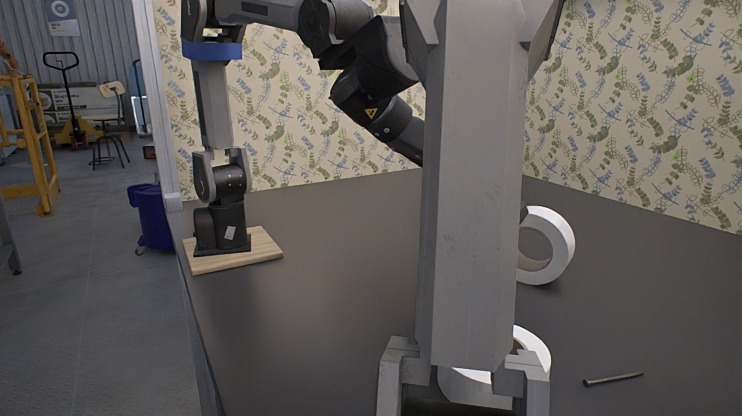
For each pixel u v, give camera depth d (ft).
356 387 1.628
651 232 2.962
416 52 0.816
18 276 8.055
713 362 1.720
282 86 3.930
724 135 2.880
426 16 0.742
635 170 3.435
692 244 2.767
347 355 1.803
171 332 6.304
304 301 2.209
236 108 3.809
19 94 10.327
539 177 4.277
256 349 1.852
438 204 0.725
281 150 4.081
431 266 0.737
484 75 0.703
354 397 1.580
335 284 2.368
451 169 0.719
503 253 0.712
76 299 7.233
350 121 4.305
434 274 0.731
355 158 4.435
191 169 3.780
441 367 1.581
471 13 0.704
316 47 1.675
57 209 11.691
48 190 11.285
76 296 7.326
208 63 2.408
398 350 0.810
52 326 6.505
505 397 1.436
